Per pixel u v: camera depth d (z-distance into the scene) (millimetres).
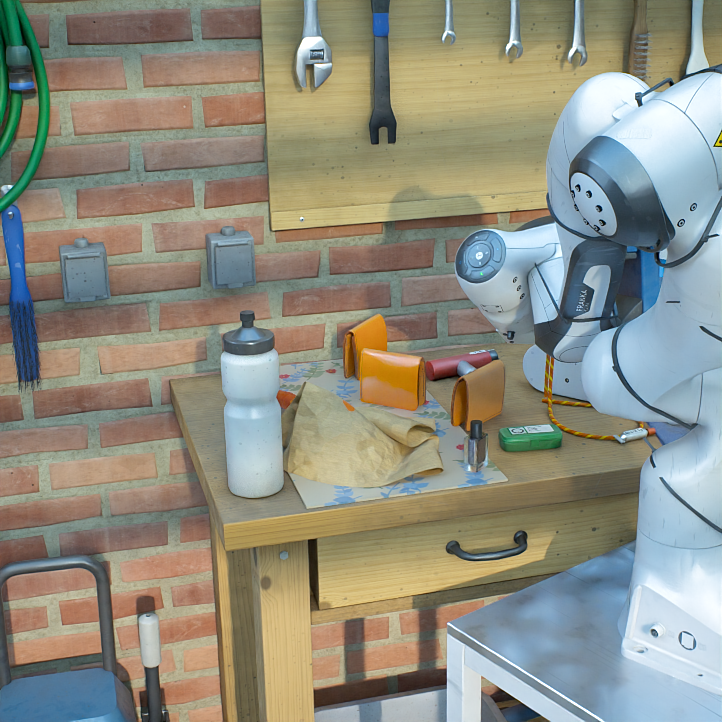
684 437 1477
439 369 2030
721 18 2113
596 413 1898
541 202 2129
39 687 2043
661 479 1433
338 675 2358
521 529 1753
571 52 2022
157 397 2086
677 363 1316
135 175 1960
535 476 1691
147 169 1960
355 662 2358
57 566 2012
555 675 1452
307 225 2032
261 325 2094
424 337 2180
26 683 2054
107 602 2052
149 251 2003
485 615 1579
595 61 2078
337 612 1719
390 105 1974
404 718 2267
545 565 1784
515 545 1759
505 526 1745
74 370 2032
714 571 1446
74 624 2183
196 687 2283
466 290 1562
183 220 2003
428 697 2272
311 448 1687
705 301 1208
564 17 2039
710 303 1207
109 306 2015
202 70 1931
